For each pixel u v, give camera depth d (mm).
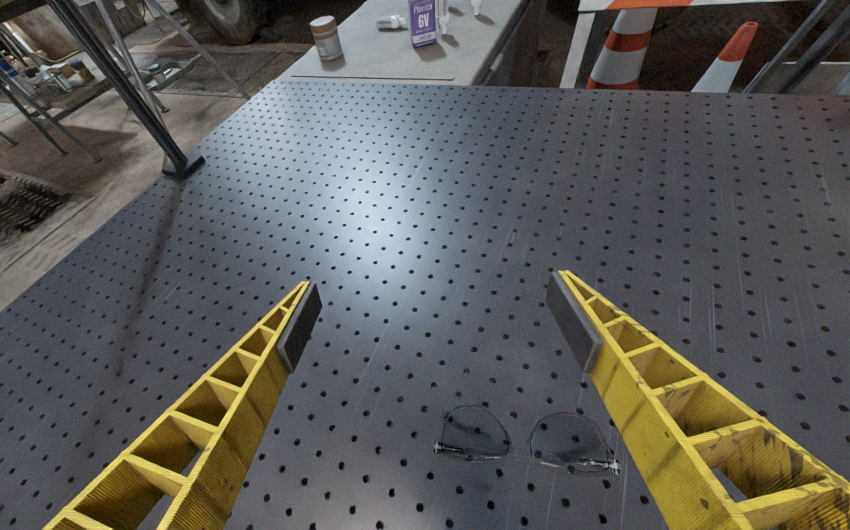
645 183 405
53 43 4168
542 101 544
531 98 555
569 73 761
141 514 63
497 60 870
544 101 543
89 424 348
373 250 419
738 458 56
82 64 2313
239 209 518
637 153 437
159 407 345
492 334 328
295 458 293
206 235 495
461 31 929
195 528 54
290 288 407
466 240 403
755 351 279
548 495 247
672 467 53
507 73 1077
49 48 4149
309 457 292
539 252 374
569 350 306
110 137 2618
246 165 589
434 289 370
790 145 400
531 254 374
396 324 353
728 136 427
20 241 1966
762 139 414
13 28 4083
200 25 4085
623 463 251
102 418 349
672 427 53
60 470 324
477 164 481
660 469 55
